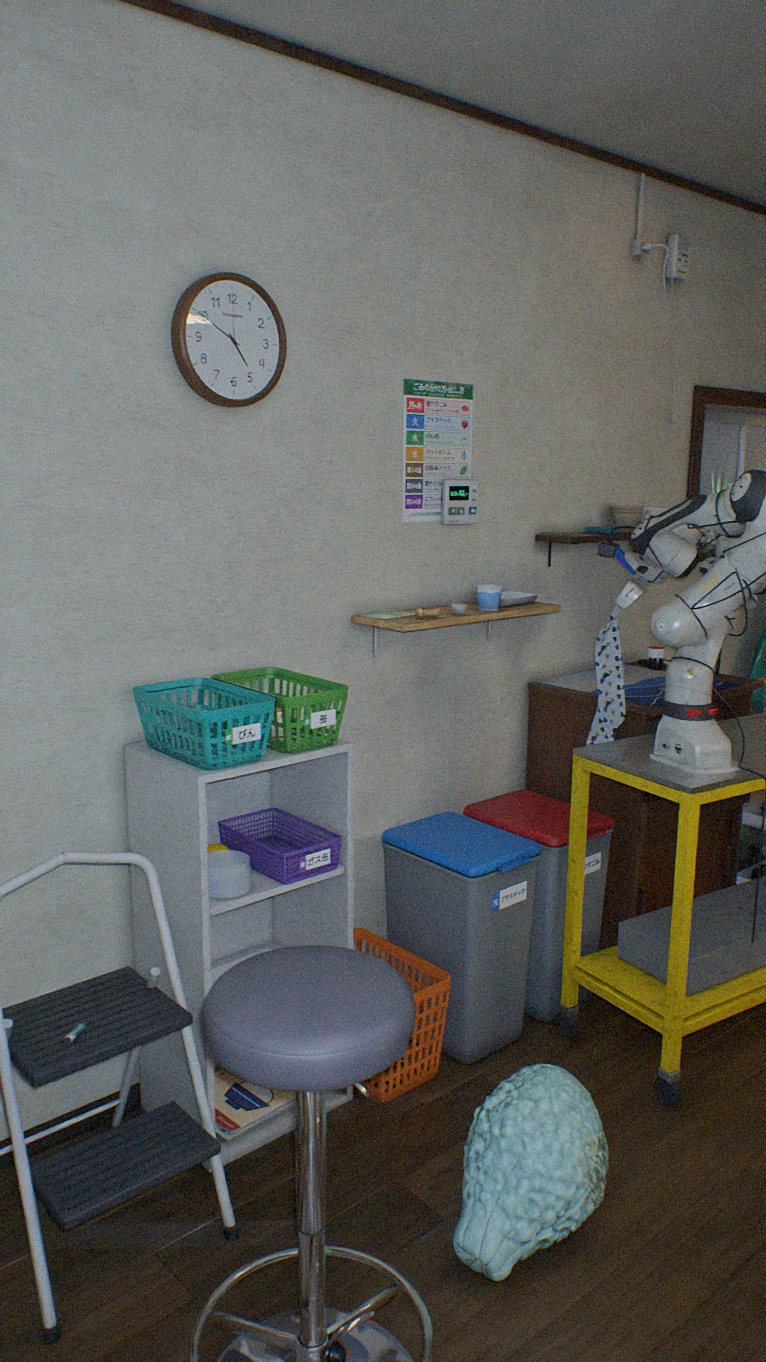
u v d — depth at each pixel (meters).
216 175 2.155
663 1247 1.978
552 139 2.789
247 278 2.200
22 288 1.927
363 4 2.023
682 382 3.397
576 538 2.941
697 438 3.484
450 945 2.544
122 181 2.022
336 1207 2.079
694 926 2.650
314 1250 1.567
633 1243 1.988
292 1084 1.355
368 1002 1.448
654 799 2.880
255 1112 2.313
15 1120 1.774
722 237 3.417
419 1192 2.124
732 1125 2.350
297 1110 1.524
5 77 1.846
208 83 2.109
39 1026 1.891
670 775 2.339
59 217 1.951
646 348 3.237
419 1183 2.151
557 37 2.170
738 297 3.538
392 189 2.469
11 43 1.844
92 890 2.232
